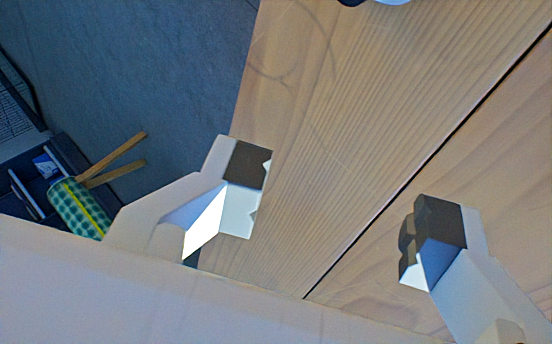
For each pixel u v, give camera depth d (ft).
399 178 1.056
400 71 0.906
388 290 1.312
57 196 9.086
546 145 0.766
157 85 8.259
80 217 8.919
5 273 0.229
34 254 0.239
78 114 13.022
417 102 0.913
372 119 1.025
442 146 1.002
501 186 0.869
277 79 1.201
